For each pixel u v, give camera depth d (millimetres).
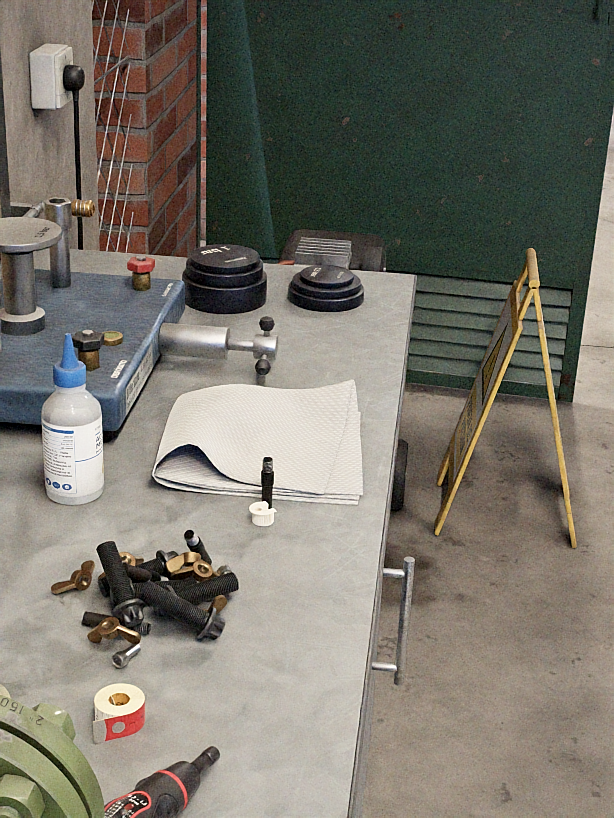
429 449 3214
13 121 1905
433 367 3507
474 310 3413
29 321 1403
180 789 839
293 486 1235
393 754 2198
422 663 2429
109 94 2733
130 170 2765
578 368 3701
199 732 927
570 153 3191
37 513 1192
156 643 1020
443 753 2205
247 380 1473
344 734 931
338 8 3158
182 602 1016
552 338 3420
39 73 1956
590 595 2656
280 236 3433
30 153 1996
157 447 1318
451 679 2388
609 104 3125
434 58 3161
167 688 970
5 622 1038
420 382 3530
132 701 925
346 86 3233
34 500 1213
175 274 1777
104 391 1288
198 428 1252
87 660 997
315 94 3257
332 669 999
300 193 3373
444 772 2162
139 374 1369
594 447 3258
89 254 1837
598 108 3133
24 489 1231
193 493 1236
